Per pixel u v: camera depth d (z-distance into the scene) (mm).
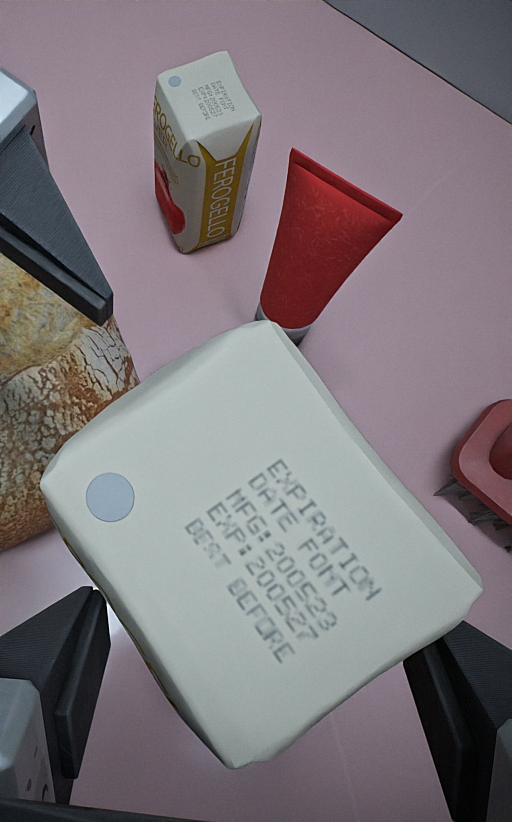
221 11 431
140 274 381
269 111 405
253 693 71
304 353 357
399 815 291
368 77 406
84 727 88
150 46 429
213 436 76
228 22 428
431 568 71
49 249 110
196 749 306
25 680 73
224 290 373
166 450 76
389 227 229
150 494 76
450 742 75
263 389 76
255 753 70
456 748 73
